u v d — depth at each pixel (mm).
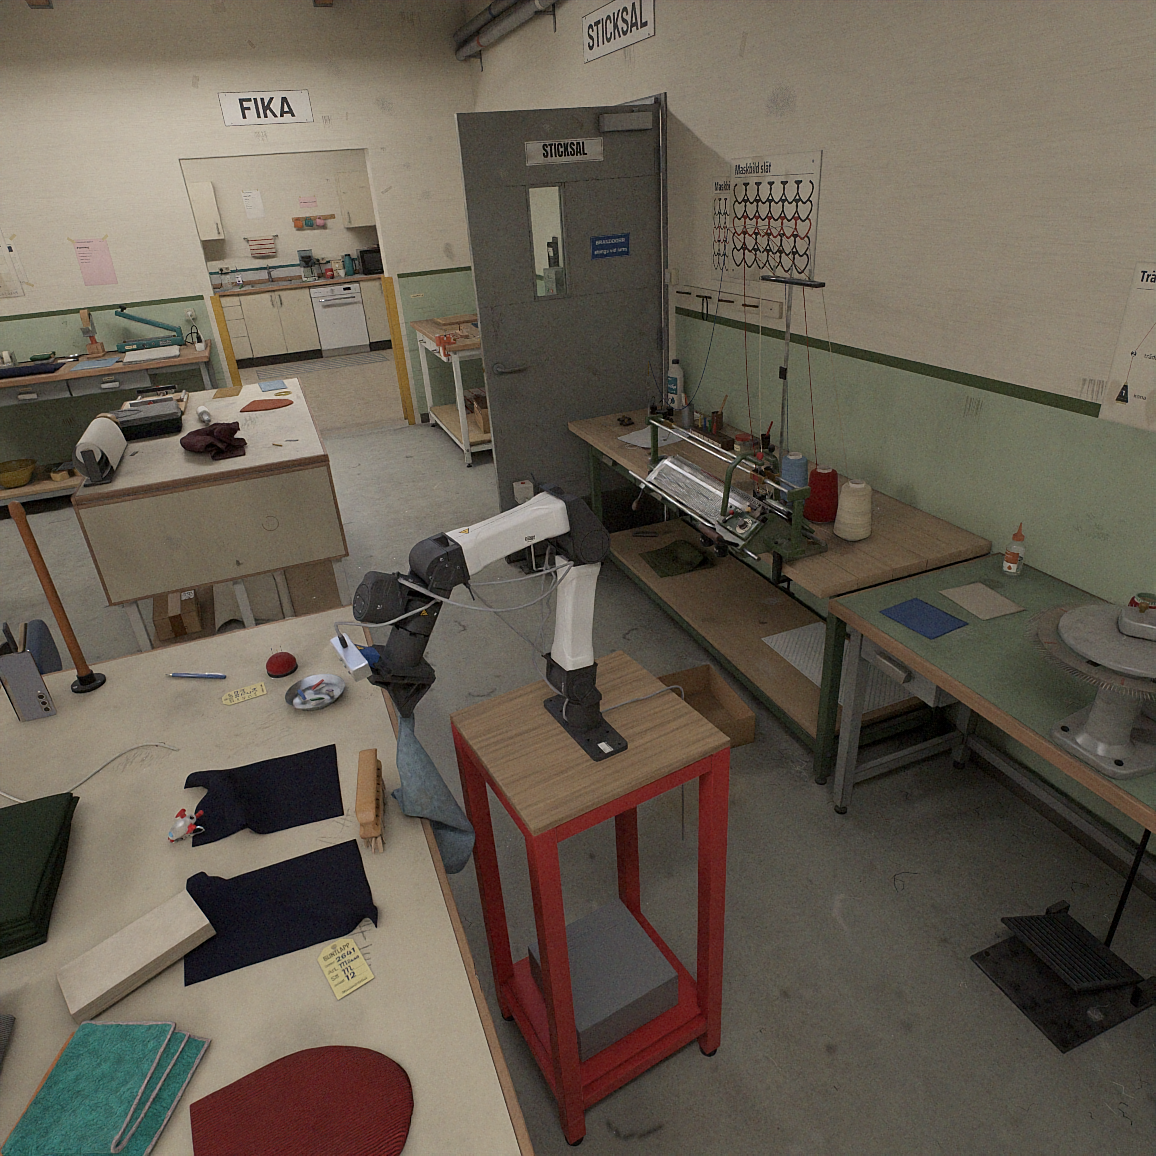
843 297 2643
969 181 2095
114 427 3151
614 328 3778
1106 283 1817
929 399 2389
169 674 1698
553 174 3395
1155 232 1696
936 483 2437
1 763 1469
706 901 1535
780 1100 1666
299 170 9322
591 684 1343
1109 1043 1725
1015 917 1854
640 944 1743
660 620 3485
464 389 6734
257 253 9464
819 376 2848
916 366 2409
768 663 2830
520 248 3470
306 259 9435
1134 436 1834
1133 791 1398
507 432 3794
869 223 2460
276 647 1782
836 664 2289
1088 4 1721
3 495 5180
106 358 5403
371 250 9540
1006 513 2218
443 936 1062
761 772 2569
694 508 2389
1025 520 2164
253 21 5220
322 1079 891
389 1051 925
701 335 3557
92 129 5141
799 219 2755
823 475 2402
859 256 2532
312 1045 938
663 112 3421
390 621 1101
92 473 2864
